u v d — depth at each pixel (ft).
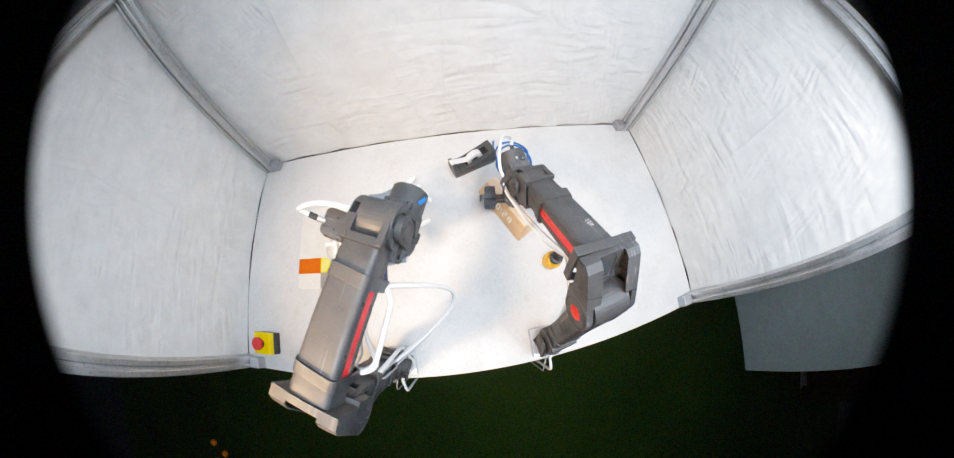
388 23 1.531
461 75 2.133
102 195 0.490
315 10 1.272
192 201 1.422
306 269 2.160
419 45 1.774
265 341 1.668
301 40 1.444
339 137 2.599
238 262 1.962
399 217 0.945
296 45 1.464
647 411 3.284
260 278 2.087
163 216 1.075
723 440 2.409
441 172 2.648
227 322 1.579
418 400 3.628
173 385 2.687
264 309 1.951
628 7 1.475
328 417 0.509
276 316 1.935
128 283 0.631
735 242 1.498
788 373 2.635
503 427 3.406
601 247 0.865
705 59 1.509
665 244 2.303
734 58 1.184
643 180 2.653
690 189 2.066
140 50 0.631
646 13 1.508
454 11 1.539
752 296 3.554
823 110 0.505
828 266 0.495
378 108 2.325
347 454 2.973
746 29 0.950
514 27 1.704
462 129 2.856
